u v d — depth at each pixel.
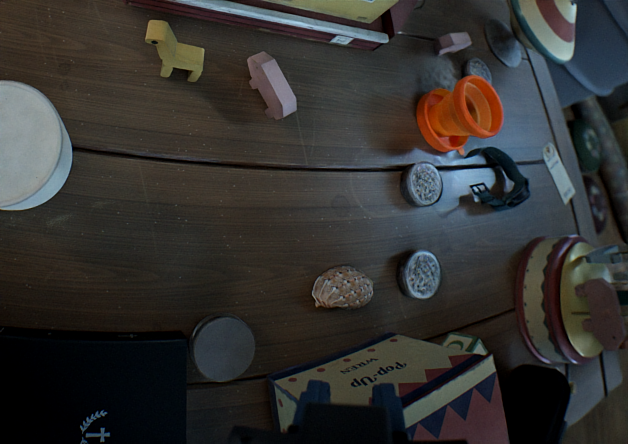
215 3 0.389
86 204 0.280
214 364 0.231
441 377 0.196
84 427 0.173
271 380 0.242
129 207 0.292
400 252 0.355
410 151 0.429
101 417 0.181
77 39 0.352
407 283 0.322
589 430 0.880
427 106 0.473
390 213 0.376
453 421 0.169
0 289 0.220
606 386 0.327
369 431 0.086
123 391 0.196
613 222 1.559
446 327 0.322
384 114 0.444
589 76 1.053
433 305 0.332
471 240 0.391
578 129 1.571
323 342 0.281
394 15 0.469
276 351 0.265
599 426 0.898
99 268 0.257
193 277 0.279
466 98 0.455
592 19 0.981
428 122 0.438
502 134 0.505
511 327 0.342
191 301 0.268
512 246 0.406
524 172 0.482
